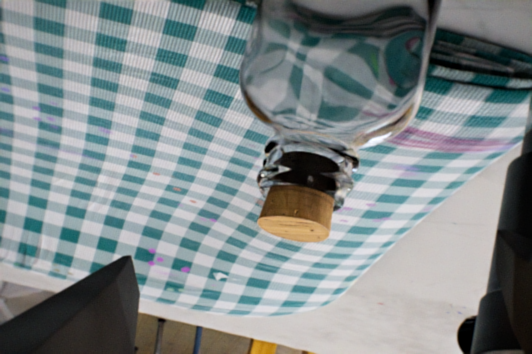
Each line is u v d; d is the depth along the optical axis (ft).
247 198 1.486
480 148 1.187
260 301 1.801
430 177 1.310
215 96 1.184
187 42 1.088
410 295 1.913
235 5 1.008
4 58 1.226
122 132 1.370
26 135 1.451
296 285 1.754
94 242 1.743
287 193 0.710
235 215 1.560
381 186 1.346
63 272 1.801
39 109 1.354
